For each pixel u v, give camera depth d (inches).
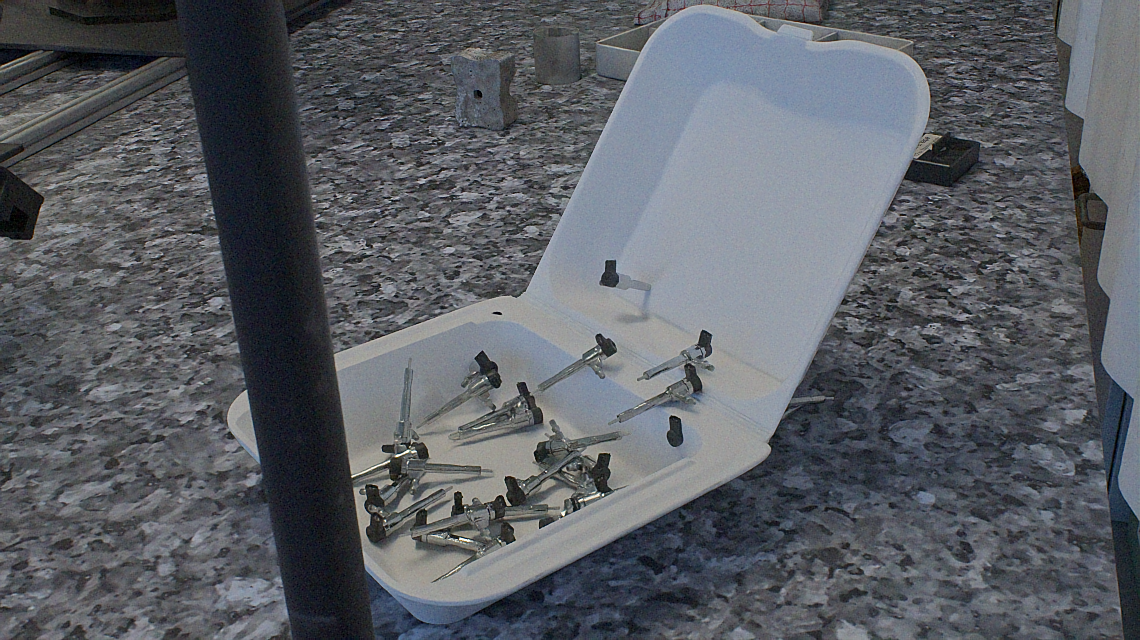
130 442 25.91
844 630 20.06
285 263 9.12
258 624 20.75
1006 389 26.38
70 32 52.79
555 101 45.13
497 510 22.22
